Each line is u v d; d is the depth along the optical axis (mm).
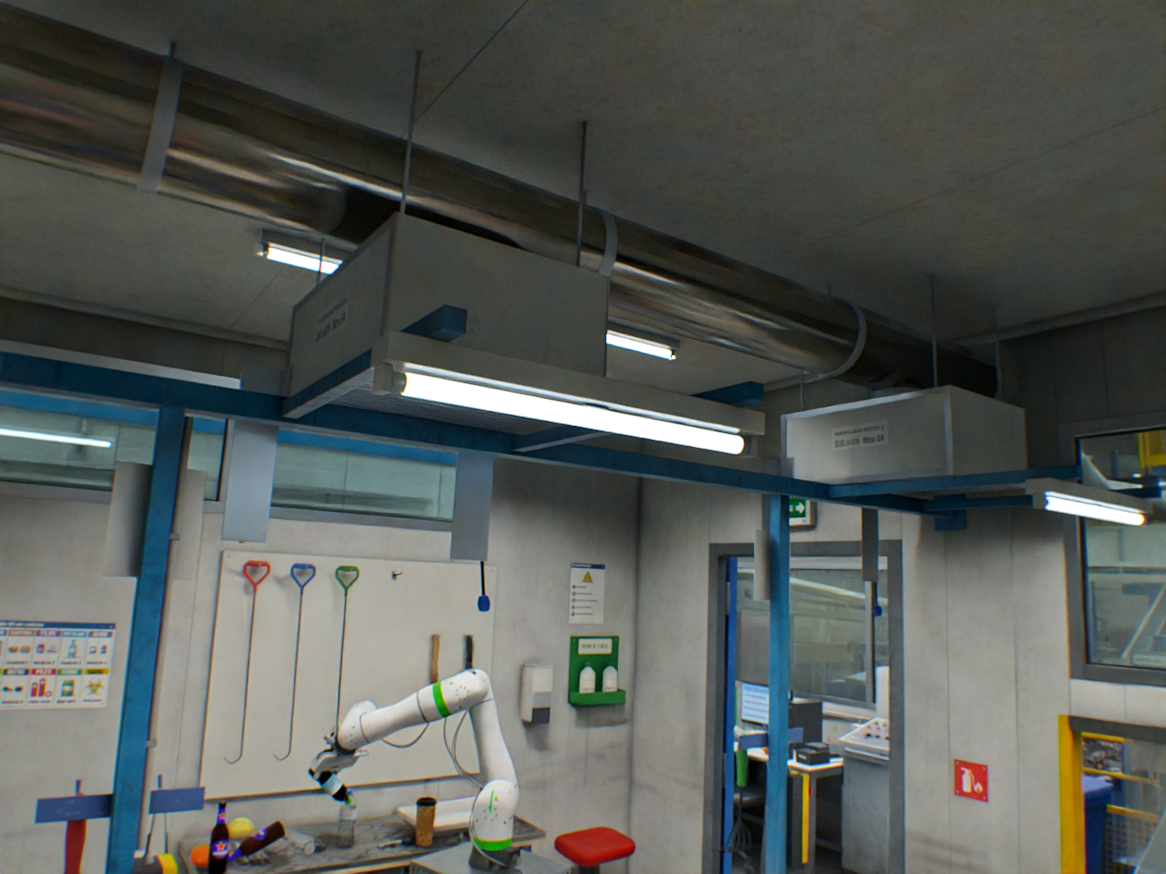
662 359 3267
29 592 2653
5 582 2616
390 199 1477
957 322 2649
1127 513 2088
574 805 3794
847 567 5972
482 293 1335
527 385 1010
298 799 3078
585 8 1261
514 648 3711
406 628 3402
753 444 1259
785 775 2142
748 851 5626
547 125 1604
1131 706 2234
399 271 1253
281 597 3121
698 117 1552
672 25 1292
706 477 2094
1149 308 2339
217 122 1297
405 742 3337
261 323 3007
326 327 1505
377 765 3257
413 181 1494
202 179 1328
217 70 1453
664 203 1918
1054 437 2528
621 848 3532
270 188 1377
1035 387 2600
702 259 1923
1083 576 2412
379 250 1307
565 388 1043
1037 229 1941
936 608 2785
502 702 3642
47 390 1288
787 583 2233
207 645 2961
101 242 2278
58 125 1191
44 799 1233
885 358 2336
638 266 1800
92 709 2718
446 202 1533
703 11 1255
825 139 1604
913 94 1438
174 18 1310
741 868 5273
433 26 1318
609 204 1936
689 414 1165
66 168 1277
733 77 1420
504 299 1359
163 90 1247
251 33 1346
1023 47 1288
